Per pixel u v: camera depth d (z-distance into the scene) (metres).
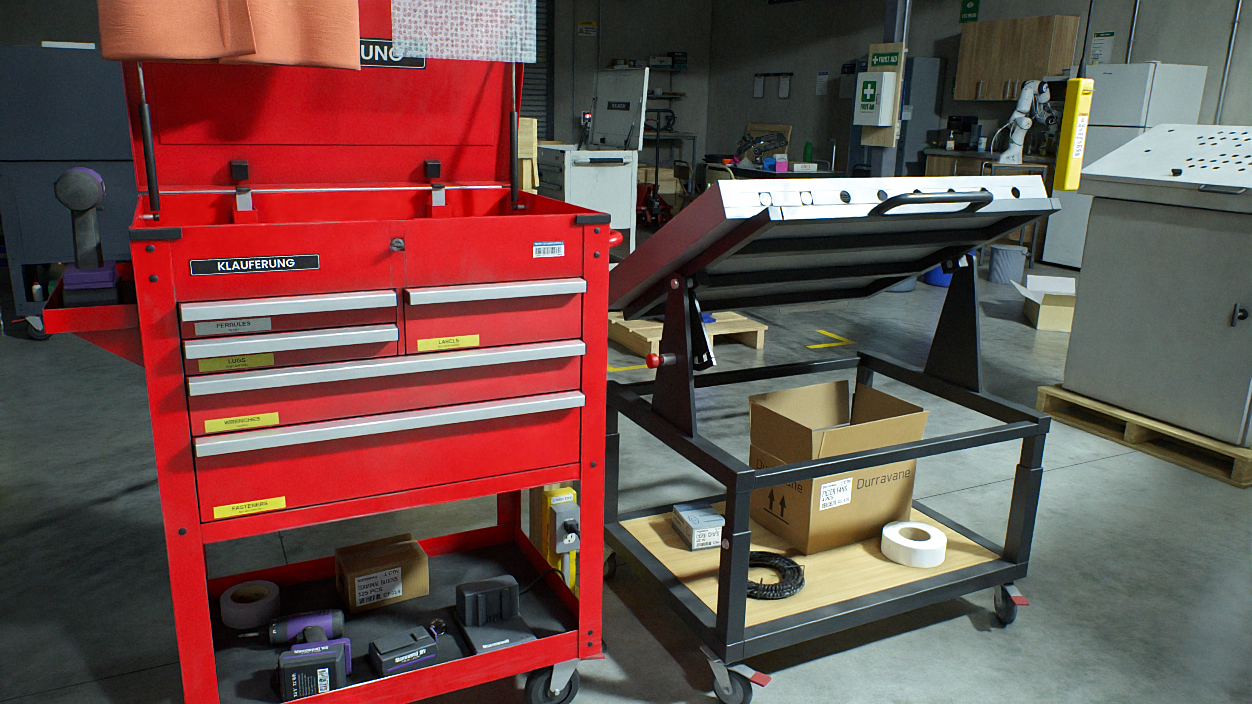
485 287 1.555
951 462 3.375
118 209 4.677
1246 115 6.969
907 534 2.332
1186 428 3.448
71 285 1.368
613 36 12.930
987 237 2.195
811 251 1.971
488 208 2.087
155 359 1.374
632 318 2.286
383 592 2.008
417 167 2.016
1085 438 3.663
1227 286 3.238
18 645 2.117
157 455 1.409
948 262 2.315
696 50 13.564
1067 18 8.082
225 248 1.382
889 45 6.957
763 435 2.370
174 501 1.438
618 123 6.343
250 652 1.837
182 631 1.494
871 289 2.584
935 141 9.773
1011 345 5.114
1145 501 3.075
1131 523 2.905
